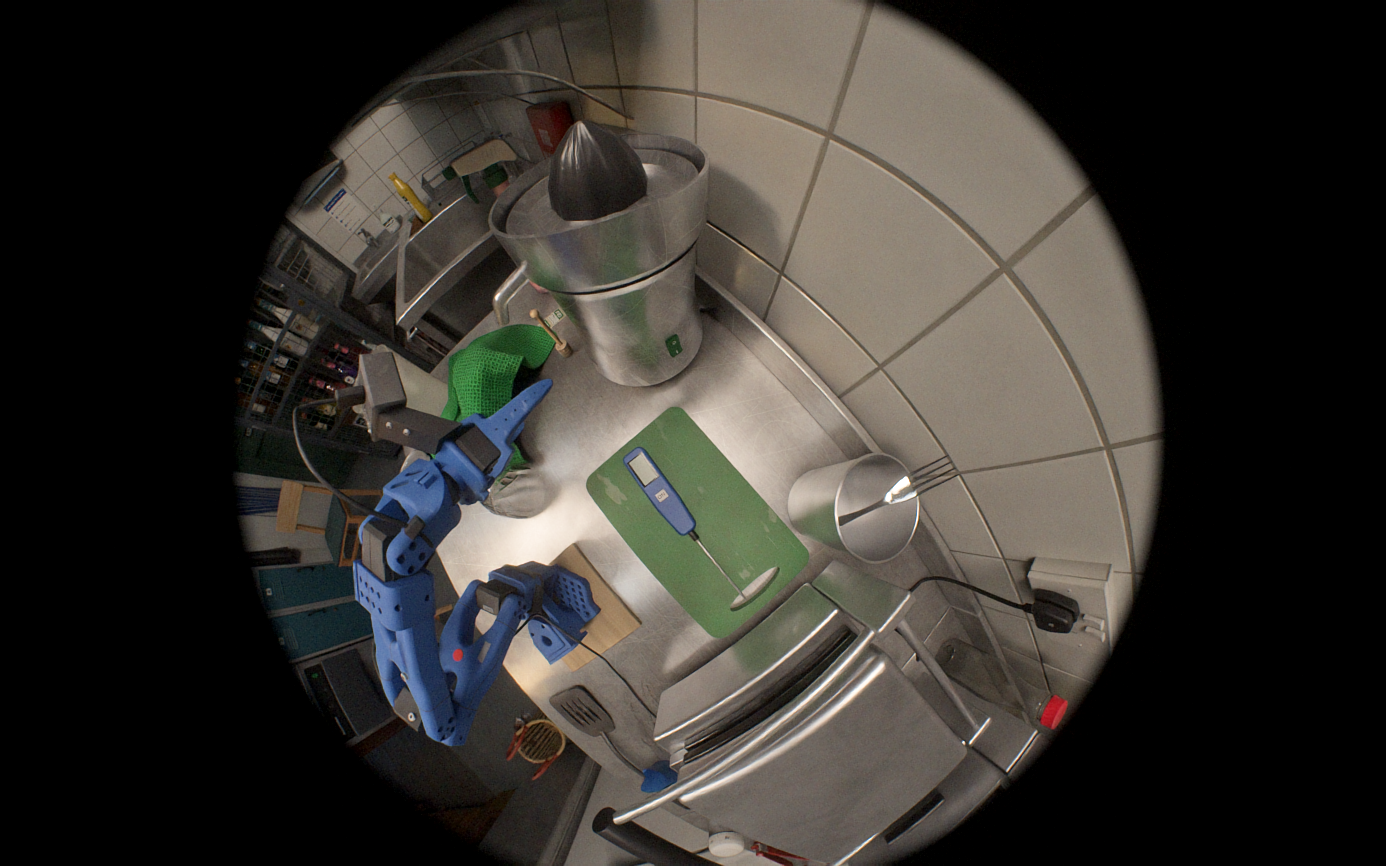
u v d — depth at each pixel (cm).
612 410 35.2
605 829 6.9
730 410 35.1
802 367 30.1
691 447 32.8
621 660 27.3
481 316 67.4
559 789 48.0
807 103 9.1
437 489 11.5
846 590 21.0
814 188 14.7
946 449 20.2
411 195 42.9
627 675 26.7
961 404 16.2
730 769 11.1
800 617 22.6
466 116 47.1
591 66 13.7
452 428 12.9
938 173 7.4
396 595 7.1
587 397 35.7
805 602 24.4
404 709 5.9
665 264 16.9
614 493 31.5
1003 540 16.8
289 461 61.3
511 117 35.3
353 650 46.6
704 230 29.0
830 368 29.3
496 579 19.5
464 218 64.8
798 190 15.8
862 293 18.8
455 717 7.8
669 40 8.5
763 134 13.3
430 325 52.2
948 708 14.8
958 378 15.3
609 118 21.1
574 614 25.7
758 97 10.6
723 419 34.9
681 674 26.9
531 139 39.5
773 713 15.1
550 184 12.7
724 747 13.5
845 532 29.4
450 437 13.4
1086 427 6.5
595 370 36.6
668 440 33.0
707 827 17.6
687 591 28.7
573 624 24.2
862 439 28.2
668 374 33.4
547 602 24.0
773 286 27.7
